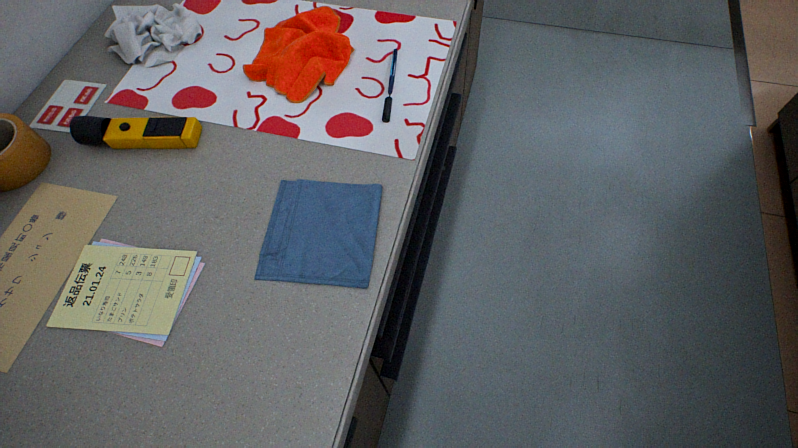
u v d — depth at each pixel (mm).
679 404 1164
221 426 463
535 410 1170
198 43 752
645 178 1503
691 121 1613
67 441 462
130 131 632
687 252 1368
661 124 1612
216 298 531
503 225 1439
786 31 1815
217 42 752
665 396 1174
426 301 1326
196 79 711
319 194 591
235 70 717
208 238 571
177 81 710
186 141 629
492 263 1377
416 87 683
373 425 936
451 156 1128
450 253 1399
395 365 885
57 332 519
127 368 495
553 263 1368
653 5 1926
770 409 1150
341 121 656
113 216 593
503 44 1848
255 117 667
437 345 1262
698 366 1207
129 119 643
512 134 1618
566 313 1292
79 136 625
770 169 1501
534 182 1514
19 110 695
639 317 1277
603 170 1526
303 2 794
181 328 515
